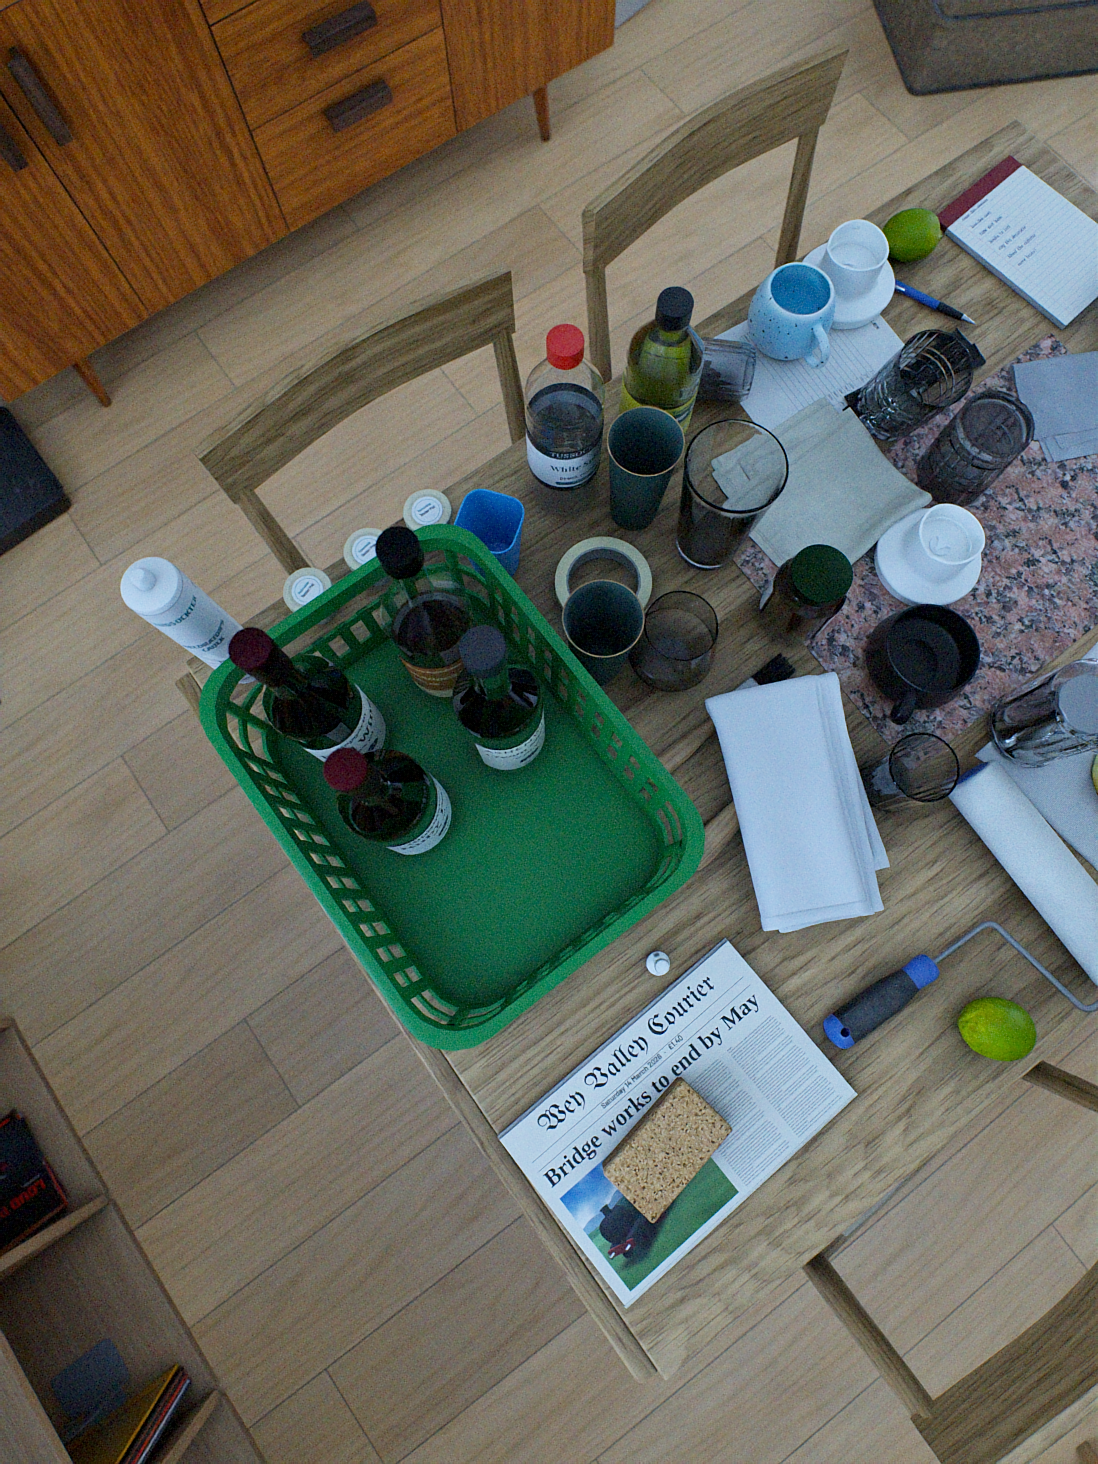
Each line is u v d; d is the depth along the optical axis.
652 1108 0.758
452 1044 0.650
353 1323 1.398
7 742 1.633
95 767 1.620
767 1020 0.785
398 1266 1.418
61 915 1.556
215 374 1.816
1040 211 0.991
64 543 1.728
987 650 0.874
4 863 1.579
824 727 0.794
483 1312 1.401
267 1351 1.389
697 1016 0.787
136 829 1.592
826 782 0.772
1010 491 0.915
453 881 0.820
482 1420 1.364
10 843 1.588
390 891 0.819
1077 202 1.004
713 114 0.980
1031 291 0.965
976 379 0.949
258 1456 1.342
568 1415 1.364
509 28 1.575
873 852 0.791
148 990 1.525
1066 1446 1.345
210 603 0.736
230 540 1.726
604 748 0.809
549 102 1.978
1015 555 0.898
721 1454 1.349
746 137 1.047
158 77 1.271
